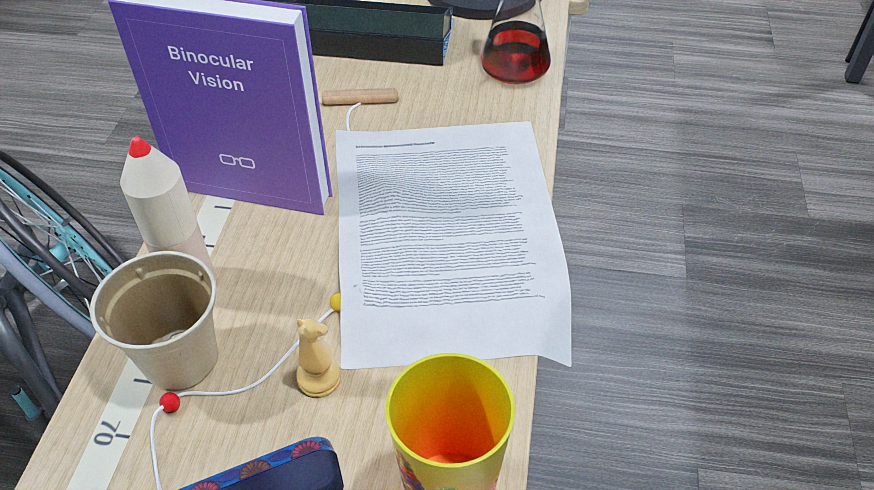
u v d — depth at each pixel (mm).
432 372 536
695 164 2157
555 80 918
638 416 1662
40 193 2109
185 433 630
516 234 763
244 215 784
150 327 673
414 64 941
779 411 1666
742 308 1841
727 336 1791
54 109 2337
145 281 648
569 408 1676
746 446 1615
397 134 859
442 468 478
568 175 2133
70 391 656
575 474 1580
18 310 1541
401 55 935
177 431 631
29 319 1541
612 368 1739
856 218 2022
